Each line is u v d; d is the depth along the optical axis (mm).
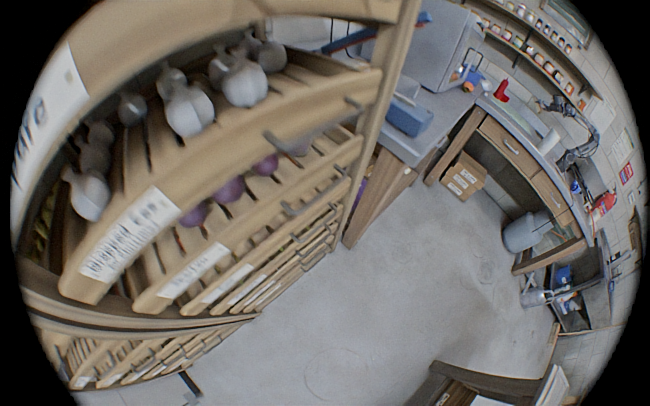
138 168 180
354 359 873
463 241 1299
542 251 1209
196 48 317
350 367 846
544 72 440
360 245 1228
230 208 328
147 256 258
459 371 598
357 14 133
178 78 146
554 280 920
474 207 1482
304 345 898
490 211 1483
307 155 406
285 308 996
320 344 909
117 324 127
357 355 886
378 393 756
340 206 639
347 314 1008
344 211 672
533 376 569
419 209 1407
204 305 355
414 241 1271
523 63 610
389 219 1341
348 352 894
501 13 444
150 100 281
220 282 350
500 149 851
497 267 1197
